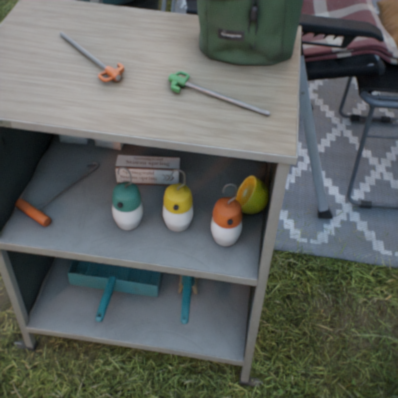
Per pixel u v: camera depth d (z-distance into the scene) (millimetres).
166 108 904
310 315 1500
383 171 1923
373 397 1346
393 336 1464
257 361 1398
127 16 1121
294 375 1375
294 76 983
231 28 952
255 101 926
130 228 1127
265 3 929
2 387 1332
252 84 962
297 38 1079
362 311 1498
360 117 2122
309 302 1530
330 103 2204
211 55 1006
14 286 1224
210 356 1283
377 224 1743
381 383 1372
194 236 1131
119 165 1206
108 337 1309
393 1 1725
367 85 1554
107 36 1062
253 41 967
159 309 1367
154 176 1215
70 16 1110
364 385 1366
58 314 1351
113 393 1312
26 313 1317
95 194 1210
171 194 1077
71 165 1275
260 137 857
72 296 1388
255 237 1134
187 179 1254
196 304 1381
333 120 2125
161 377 1360
